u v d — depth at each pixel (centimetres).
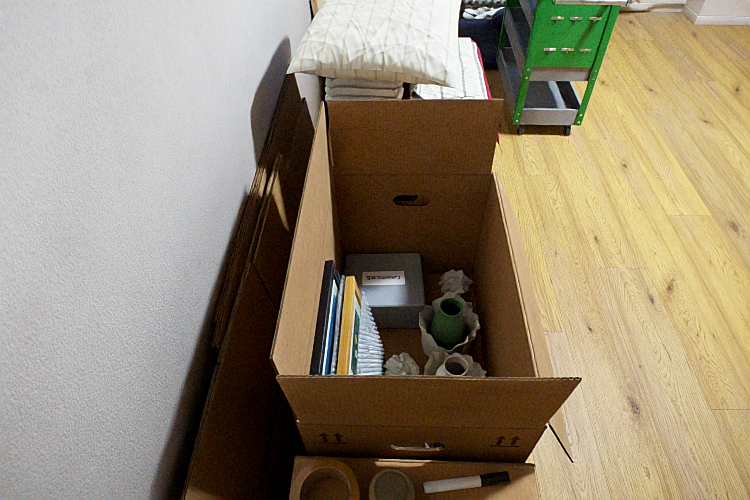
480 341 123.6
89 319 50.7
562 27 207.3
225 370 81.5
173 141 70.7
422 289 122.0
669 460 139.0
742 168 228.7
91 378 51.0
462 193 115.2
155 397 65.3
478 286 128.2
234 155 98.9
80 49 48.8
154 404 65.0
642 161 233.9
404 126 102.6
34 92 42.4
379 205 119.2
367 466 78.0
